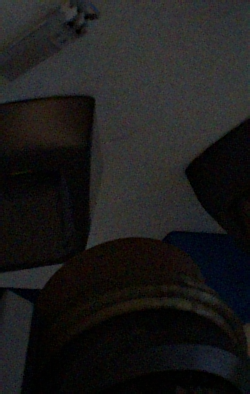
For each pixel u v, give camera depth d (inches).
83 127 14.19
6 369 3.64
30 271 22.61
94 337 4.03
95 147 15.30
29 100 14.18
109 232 20.78
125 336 3.97
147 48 13.37
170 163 17.59
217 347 3.94
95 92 14.41
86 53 13.23
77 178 14.43
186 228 21.39
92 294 4.19
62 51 13.06
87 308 4.09
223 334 4.32
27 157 14.13
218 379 4.01
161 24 12.79
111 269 4.45
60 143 14.12
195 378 3.89
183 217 20.63
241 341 4.62
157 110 15.36
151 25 12.77
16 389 3.58
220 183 16.89
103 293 4.09
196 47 13.55
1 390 3.51
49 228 15.28
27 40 12.27
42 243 15.29
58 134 14.13
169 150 17.00
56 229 15.29
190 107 15.44
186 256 4.83
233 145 16.46
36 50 12.34
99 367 3.78
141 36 13.02
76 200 14.67
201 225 21.36
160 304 4.15
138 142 16.45
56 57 13.19
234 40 13.50
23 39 12.39
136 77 14.16
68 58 13.28
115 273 4.42
